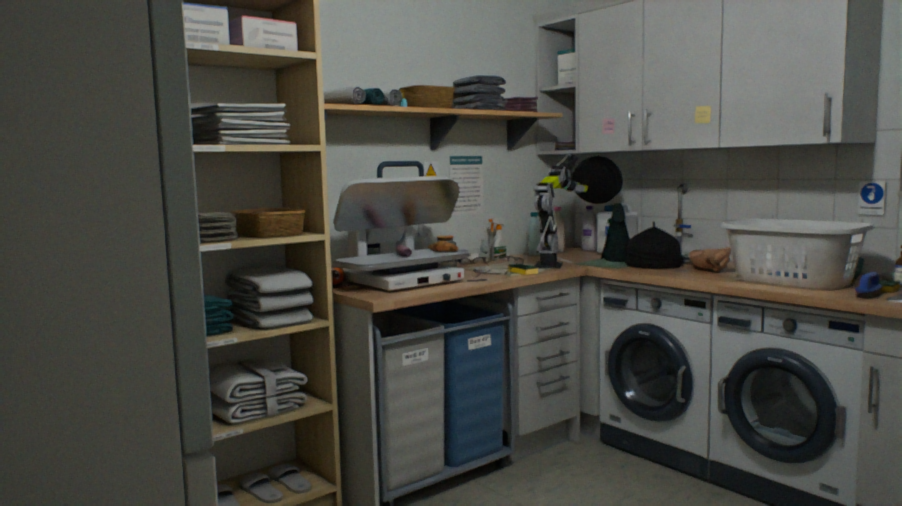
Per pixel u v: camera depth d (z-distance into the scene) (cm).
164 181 38.6
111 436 37.6
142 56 37.0
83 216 35.9
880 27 284.5
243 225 273.1
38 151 34.4
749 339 284.3
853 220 299.4
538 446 344.3
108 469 37.7
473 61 364.5
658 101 332.2
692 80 317.3
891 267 290.7
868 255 297.1
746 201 337.4
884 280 266.2
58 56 34.6
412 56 340.4
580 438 360.3
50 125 34.6
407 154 343.4
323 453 295.5
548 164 406.0
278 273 281.4
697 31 313.0
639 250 331.9
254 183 294.5
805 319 265.3
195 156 278.3
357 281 301.0
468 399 308.2
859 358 251.9
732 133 304.7
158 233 38.3
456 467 308.3
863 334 249.7
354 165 325.2
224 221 260.6
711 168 350.1
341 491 299.1
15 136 33.7
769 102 290.7
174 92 38.5
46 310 35.2
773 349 277.6
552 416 339.2
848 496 259.6
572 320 342.4
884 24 284.0
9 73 33.4
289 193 296.8
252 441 303.8
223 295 290.2
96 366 36.9
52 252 35.1
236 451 299.5
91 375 36.8
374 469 275.7
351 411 285.3
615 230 355.7
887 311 237.0
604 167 364.6
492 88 347.3
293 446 316.5
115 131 36.5
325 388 288.2
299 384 280.8
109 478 37.8
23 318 34.6
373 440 274.2
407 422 288.1
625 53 344.2
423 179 304.4
